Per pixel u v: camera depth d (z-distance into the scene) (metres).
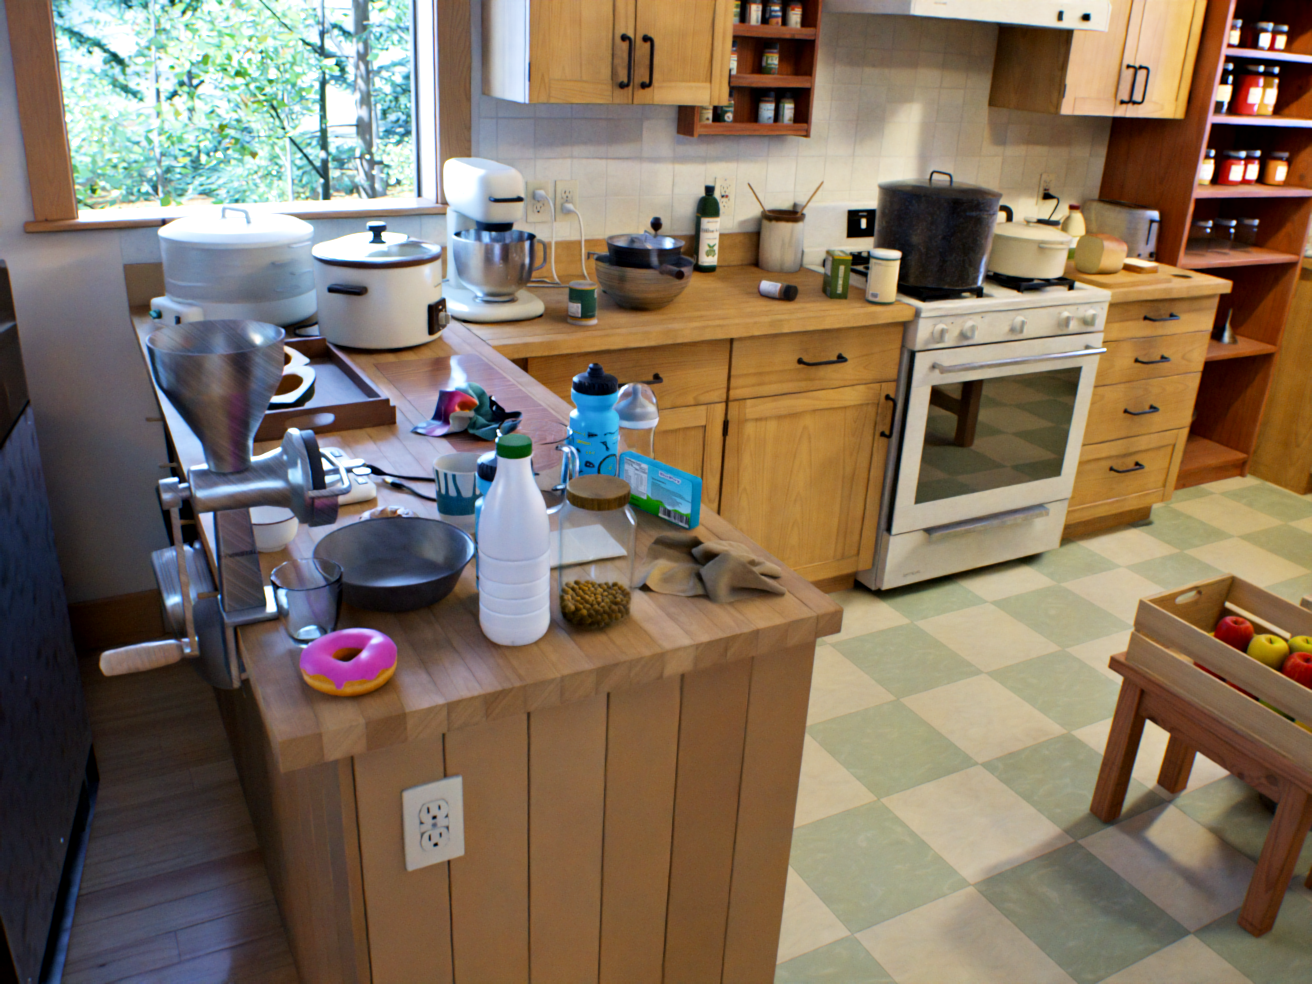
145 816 2.302
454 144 2.862
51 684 2.016
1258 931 2.113
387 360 2.306
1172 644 2.197
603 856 1.395
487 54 2.785
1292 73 4.050
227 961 1.959
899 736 2.712
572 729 1.292
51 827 1.917
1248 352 4.200
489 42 2.761
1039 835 2.388
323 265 2.290
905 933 2.107
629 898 1.444
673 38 2.724
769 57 3.138
